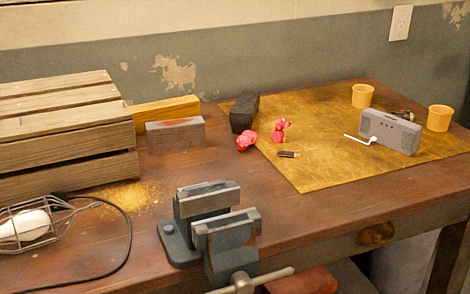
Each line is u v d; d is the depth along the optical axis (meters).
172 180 1.018
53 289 0.742
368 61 1.559
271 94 1.440
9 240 0.845
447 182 1.012
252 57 1.382
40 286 0.740
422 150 1.127
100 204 0.867
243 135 1.133
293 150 1.127
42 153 0.897
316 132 1.210
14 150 0.872
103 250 0.822
